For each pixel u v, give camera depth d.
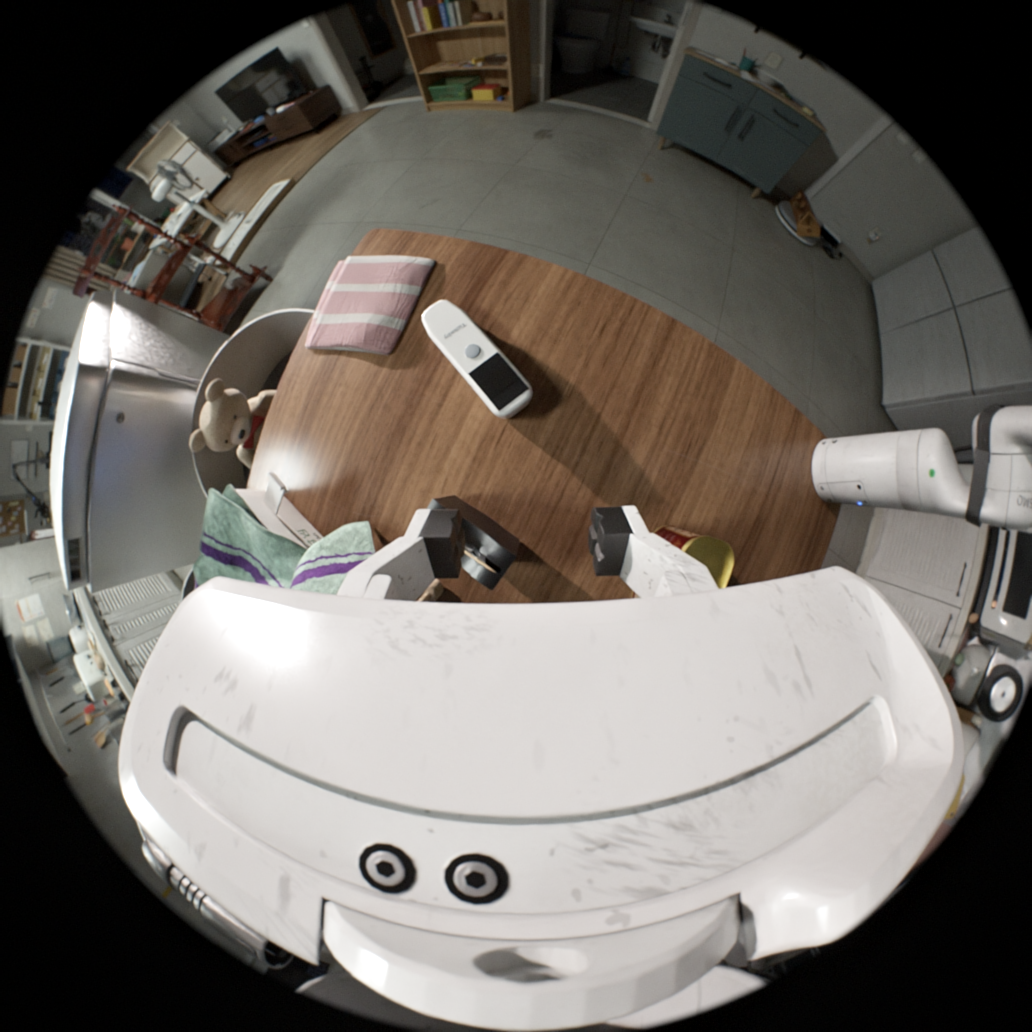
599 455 0.306
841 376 0.963
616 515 0.094
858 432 0.985
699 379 0.296
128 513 0.327
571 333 0.296
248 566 0.251
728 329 0.976
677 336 0.293
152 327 0.312
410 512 0.315
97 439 0.179
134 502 0.340
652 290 0.973
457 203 0.944
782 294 0.940
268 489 0.257
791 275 0.921
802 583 0.053
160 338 0.340
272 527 0.248
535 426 0.305
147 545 0.430
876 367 0.936
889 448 0.166
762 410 0.297
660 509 0.310
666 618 0.050
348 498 0.315
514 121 0.856
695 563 0.073
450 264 0.290
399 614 0.053
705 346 0.292
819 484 0.289
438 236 0.285
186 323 0.493
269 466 0.314
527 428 0.306
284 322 0.463
